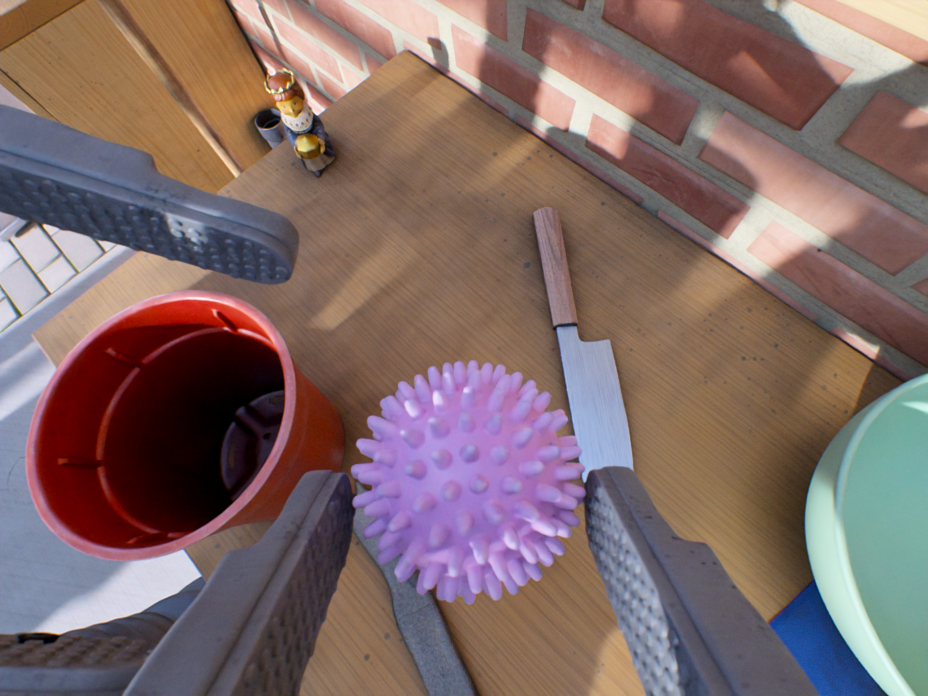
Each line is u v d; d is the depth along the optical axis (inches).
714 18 12.37
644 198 19.19
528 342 17.48
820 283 15.91
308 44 31.84
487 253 18.95
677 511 15.09
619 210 19.26
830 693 13.11
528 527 4.23
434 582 4.16
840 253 14.67
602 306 17.79
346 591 14.90
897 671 9.67
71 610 48.16
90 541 9.90
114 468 12.32
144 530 11.33
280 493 12.22
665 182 17.66
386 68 23.04
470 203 19.87
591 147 19.19
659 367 16.81
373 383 17.31
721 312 17.39
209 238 4.58
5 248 65.38
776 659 2.62
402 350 17.70
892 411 13.53
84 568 49.54
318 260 19.36
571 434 16.18
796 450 15.51
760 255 16.90
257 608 3.04
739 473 15.37
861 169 12.47
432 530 3.99
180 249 4.78
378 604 14.71
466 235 19.32
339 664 14.20
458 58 21.15
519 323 17.77
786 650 2.69
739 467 15.44
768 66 12.22
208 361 14.41
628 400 16.46
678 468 15.55
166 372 13.68
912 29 9.05
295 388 10.76
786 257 16.15
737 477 15.33
